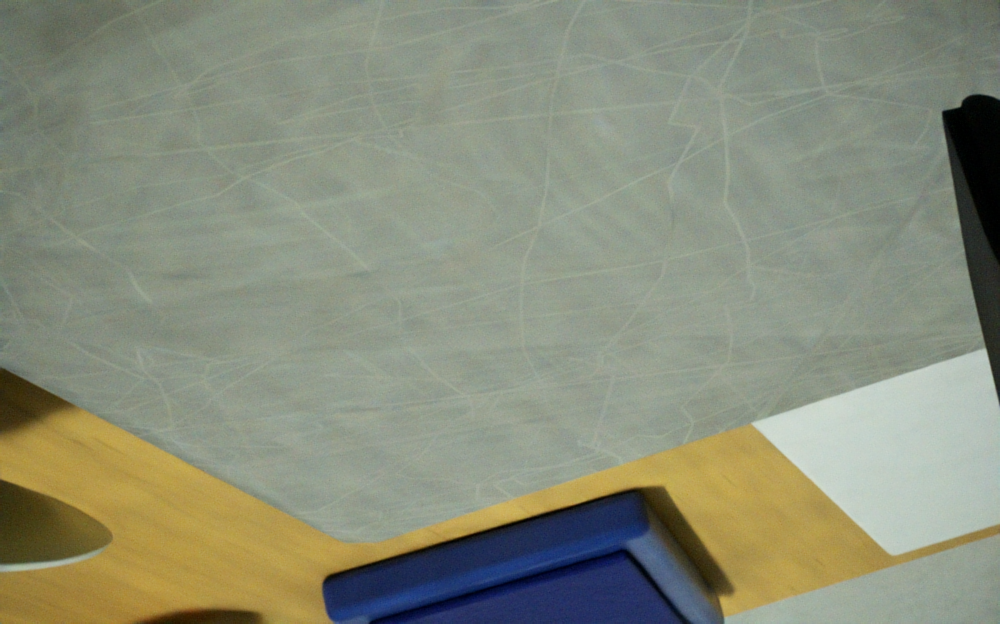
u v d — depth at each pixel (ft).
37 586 1.973
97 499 1.828
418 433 0.733
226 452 0.713
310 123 0.545
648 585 2.173
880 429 1.543
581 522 2.074
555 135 0.577
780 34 0.556
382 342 0.665
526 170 0.590
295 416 0.699
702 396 0.758
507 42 0.532
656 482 2.079
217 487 1.861
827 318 0.721
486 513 2.054
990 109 0.482
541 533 2.078
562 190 0.604
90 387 0.649
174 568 2.006
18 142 0.524
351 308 0.640
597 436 0.770
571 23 0.530
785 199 0.638
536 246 0.631
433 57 0.531
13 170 0.535
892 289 0.712
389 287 0.634
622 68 0.554
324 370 0.674
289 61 0.519
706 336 0.713
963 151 0.476
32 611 2.025
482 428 0.741
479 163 0.581
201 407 0.678
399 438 0.733
